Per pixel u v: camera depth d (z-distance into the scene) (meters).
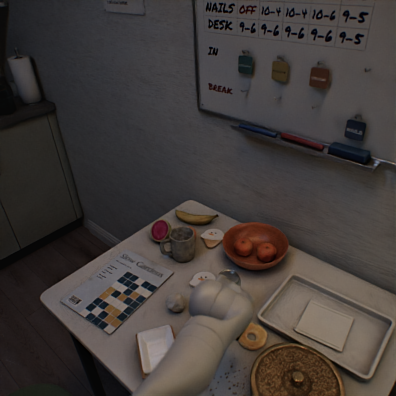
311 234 1.208
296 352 0.874
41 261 2.341
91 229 2.521
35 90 2.026
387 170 0.938
